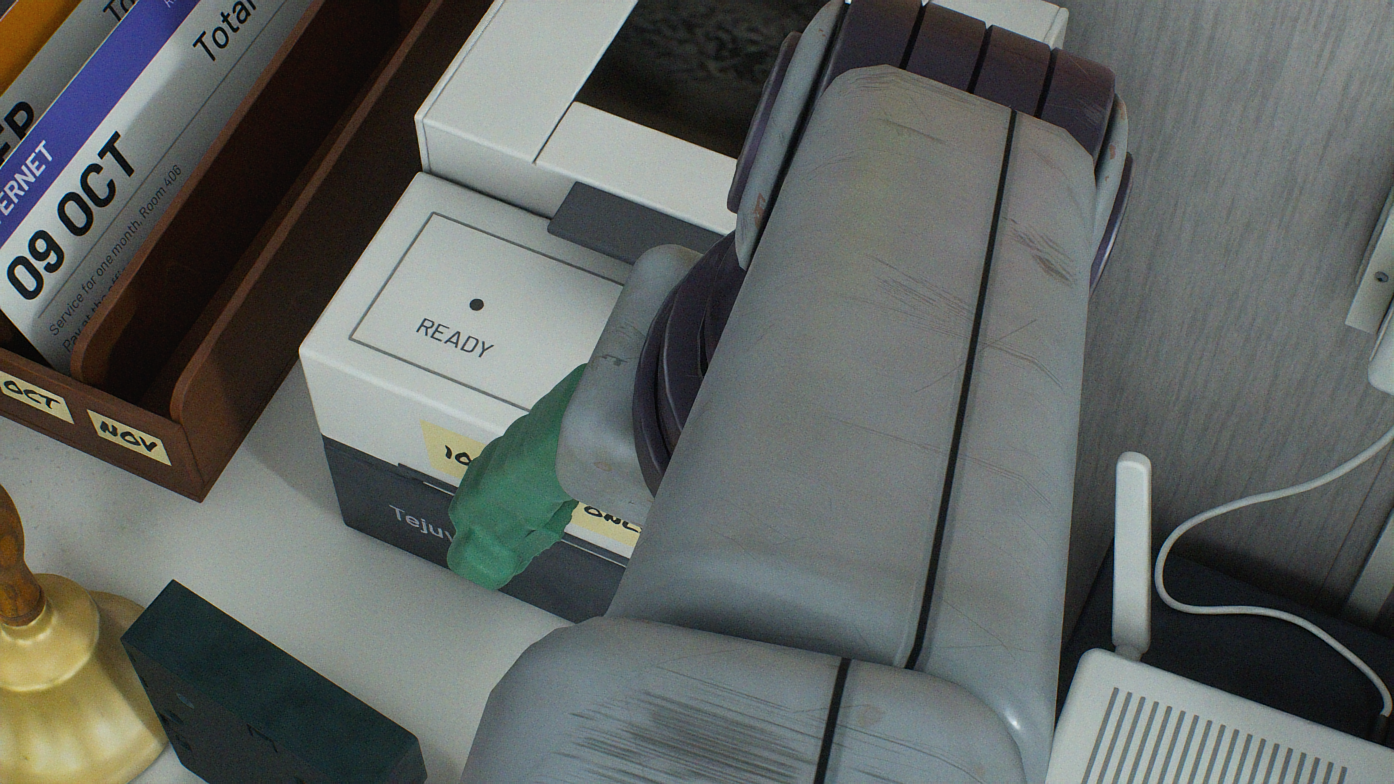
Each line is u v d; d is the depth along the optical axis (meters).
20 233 0.813
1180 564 1.049
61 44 0.865
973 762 0.160
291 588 0.818
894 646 0.175
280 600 0.815
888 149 0.258
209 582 0.819
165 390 0.857
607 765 0.157
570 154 0.738
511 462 0.481
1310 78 0.819
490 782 0.159
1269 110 0.841
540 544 0.513
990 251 0.242
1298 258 0.900
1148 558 0.937
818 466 0.193
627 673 0.162
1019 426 0.210
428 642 0.806
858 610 0.176
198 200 0.839
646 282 0.425
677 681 0.162
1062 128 0.287
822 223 0.238
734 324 0.224
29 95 0.855
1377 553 1.016
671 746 0.158
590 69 0.758
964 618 0.179
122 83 0.844
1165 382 1.004
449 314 0.735
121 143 0.846
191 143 0.873
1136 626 0.982
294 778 0.697
